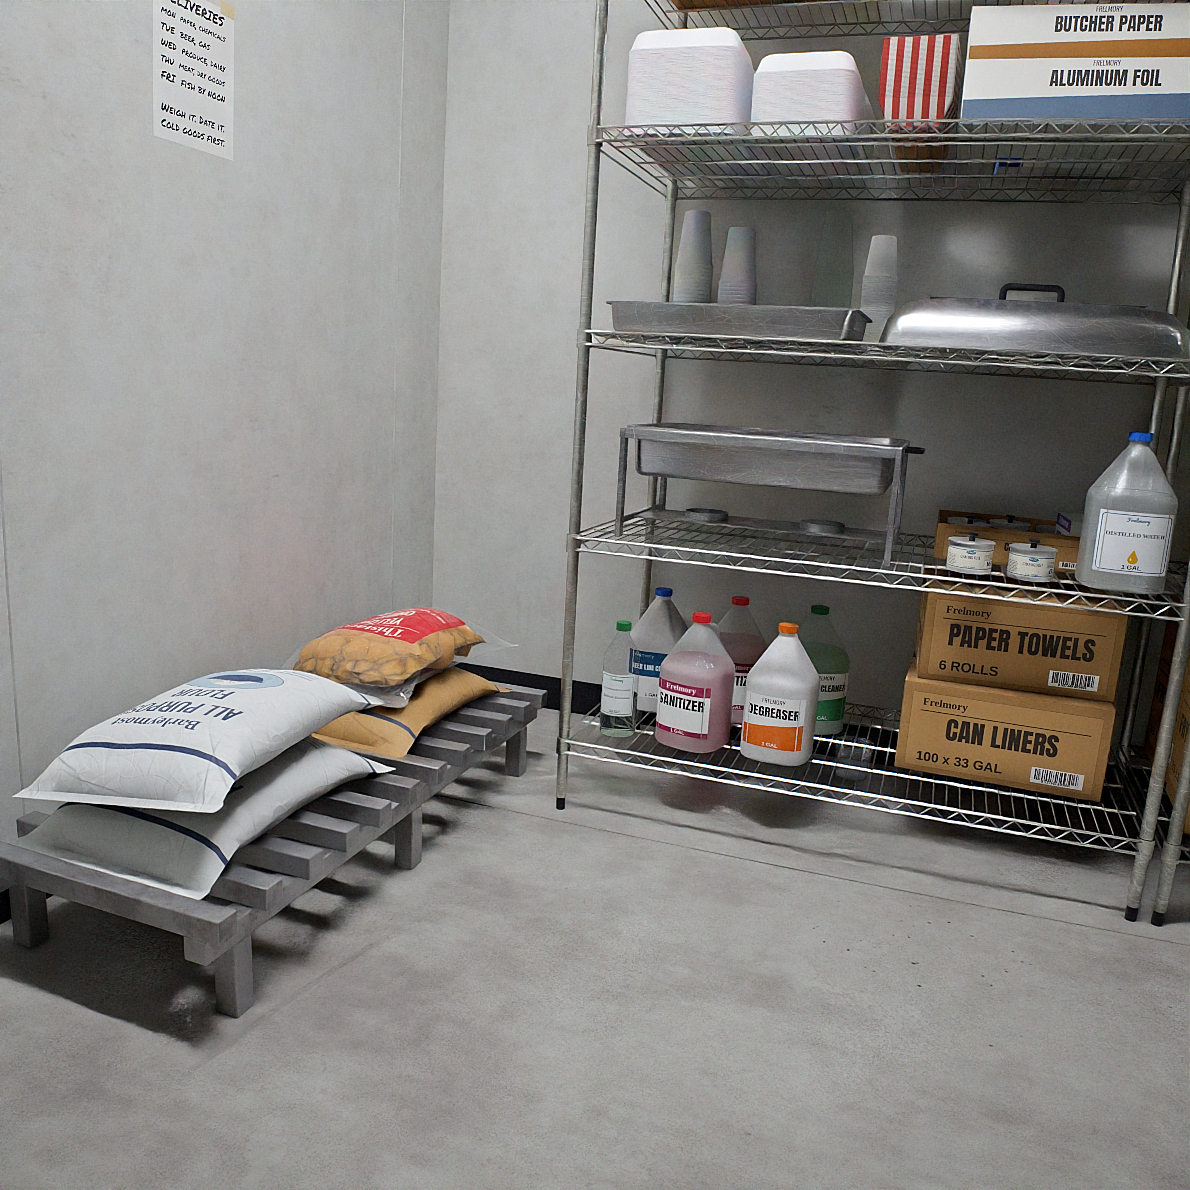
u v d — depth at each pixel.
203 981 1.535
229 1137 1.220
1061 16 1.744
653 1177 1.201
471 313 2.805
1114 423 2.306
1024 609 2.038
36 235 1.562
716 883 1.949
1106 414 2.309
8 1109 1.233
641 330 2.058
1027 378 2.354
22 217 1.533
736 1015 1.534
